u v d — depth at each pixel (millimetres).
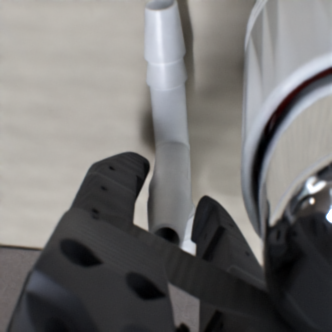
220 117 156
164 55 137
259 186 87
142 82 154
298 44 88
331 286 71
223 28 144
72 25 149
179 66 141
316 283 72
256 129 87
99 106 159
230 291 86
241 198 167
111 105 158
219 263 132
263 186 83
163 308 74
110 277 73
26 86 159
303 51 85
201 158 163
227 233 136
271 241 74
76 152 167
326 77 82
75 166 169
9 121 165
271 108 85
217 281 87
